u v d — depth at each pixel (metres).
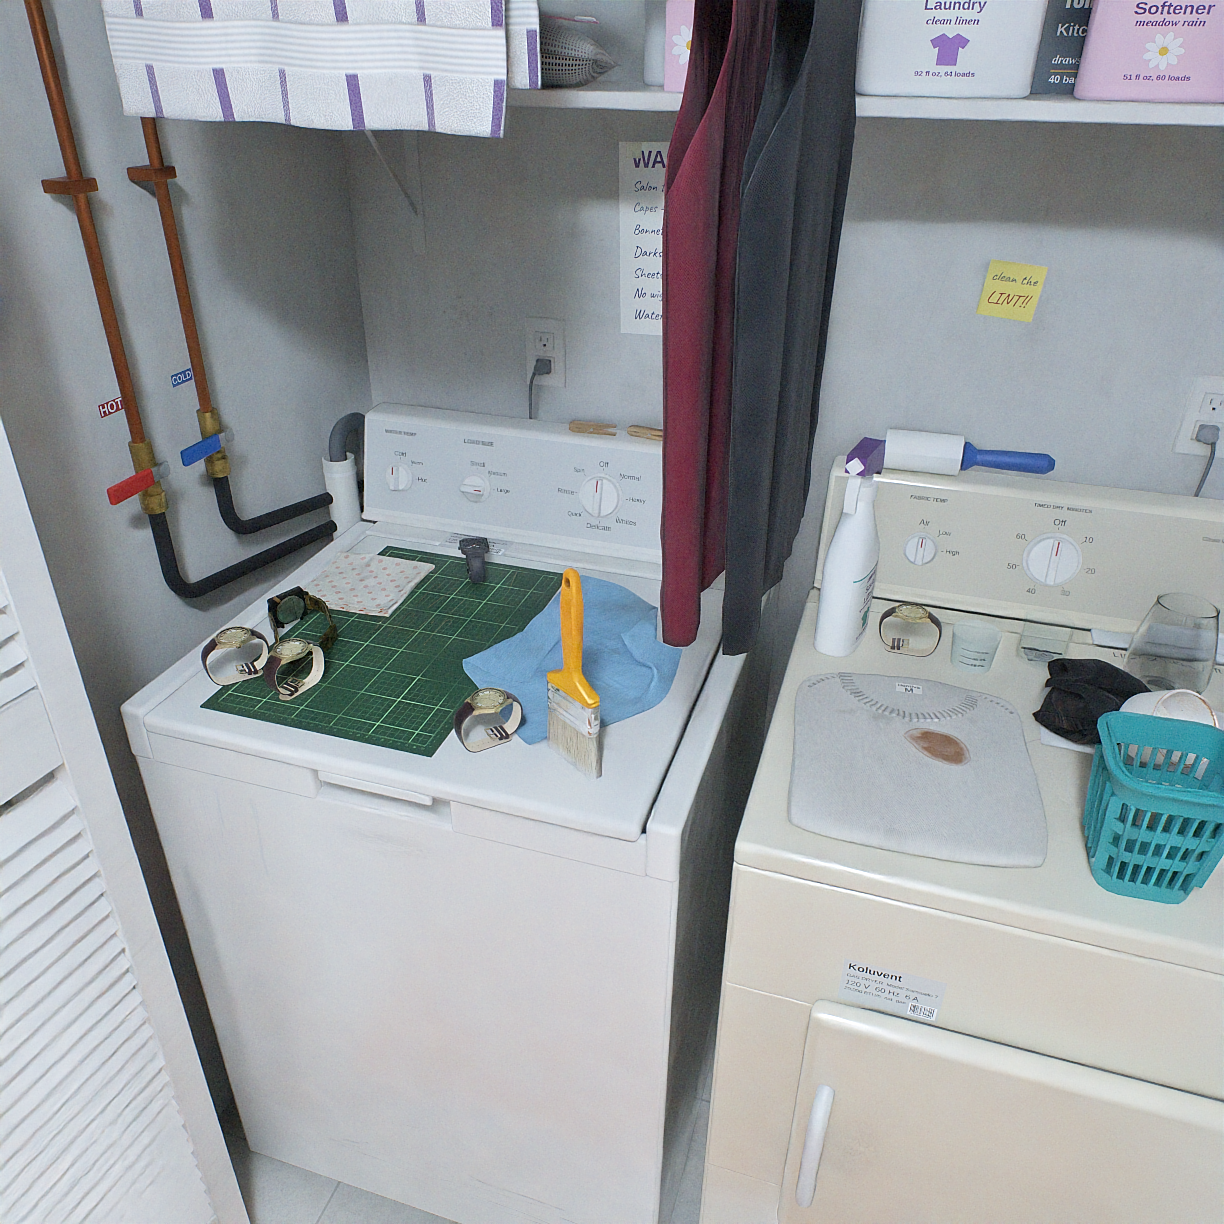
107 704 1.282
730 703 1.204
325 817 1.144
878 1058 1.006
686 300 0.658
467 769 1.064
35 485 1.121
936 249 1.393
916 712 1.132
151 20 0.830
